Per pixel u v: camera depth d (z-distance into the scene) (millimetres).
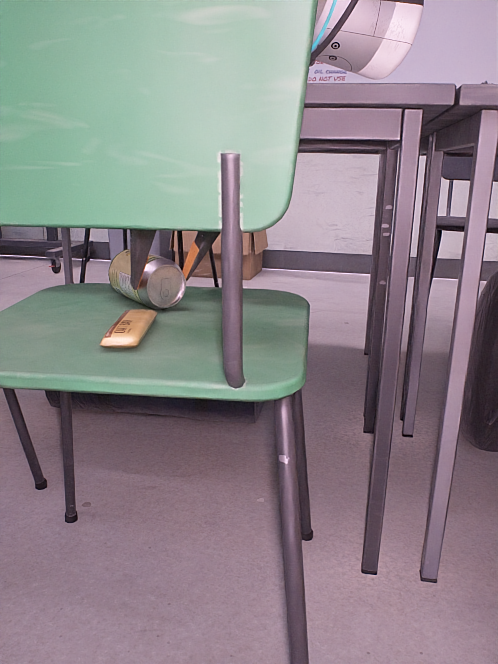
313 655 752
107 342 563
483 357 1247
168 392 494
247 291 834
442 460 826
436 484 839
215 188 394
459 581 892
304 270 3440
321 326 2284
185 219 405
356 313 2493
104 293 805
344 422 1443
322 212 3319
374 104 682
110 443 1311
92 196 404
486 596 860
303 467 922
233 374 455
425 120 897
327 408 1523
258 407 1395
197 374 508
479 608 836
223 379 497
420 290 1264
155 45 359
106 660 736
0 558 921
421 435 1380
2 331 620
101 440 1324
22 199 410
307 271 3428
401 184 730
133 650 753
